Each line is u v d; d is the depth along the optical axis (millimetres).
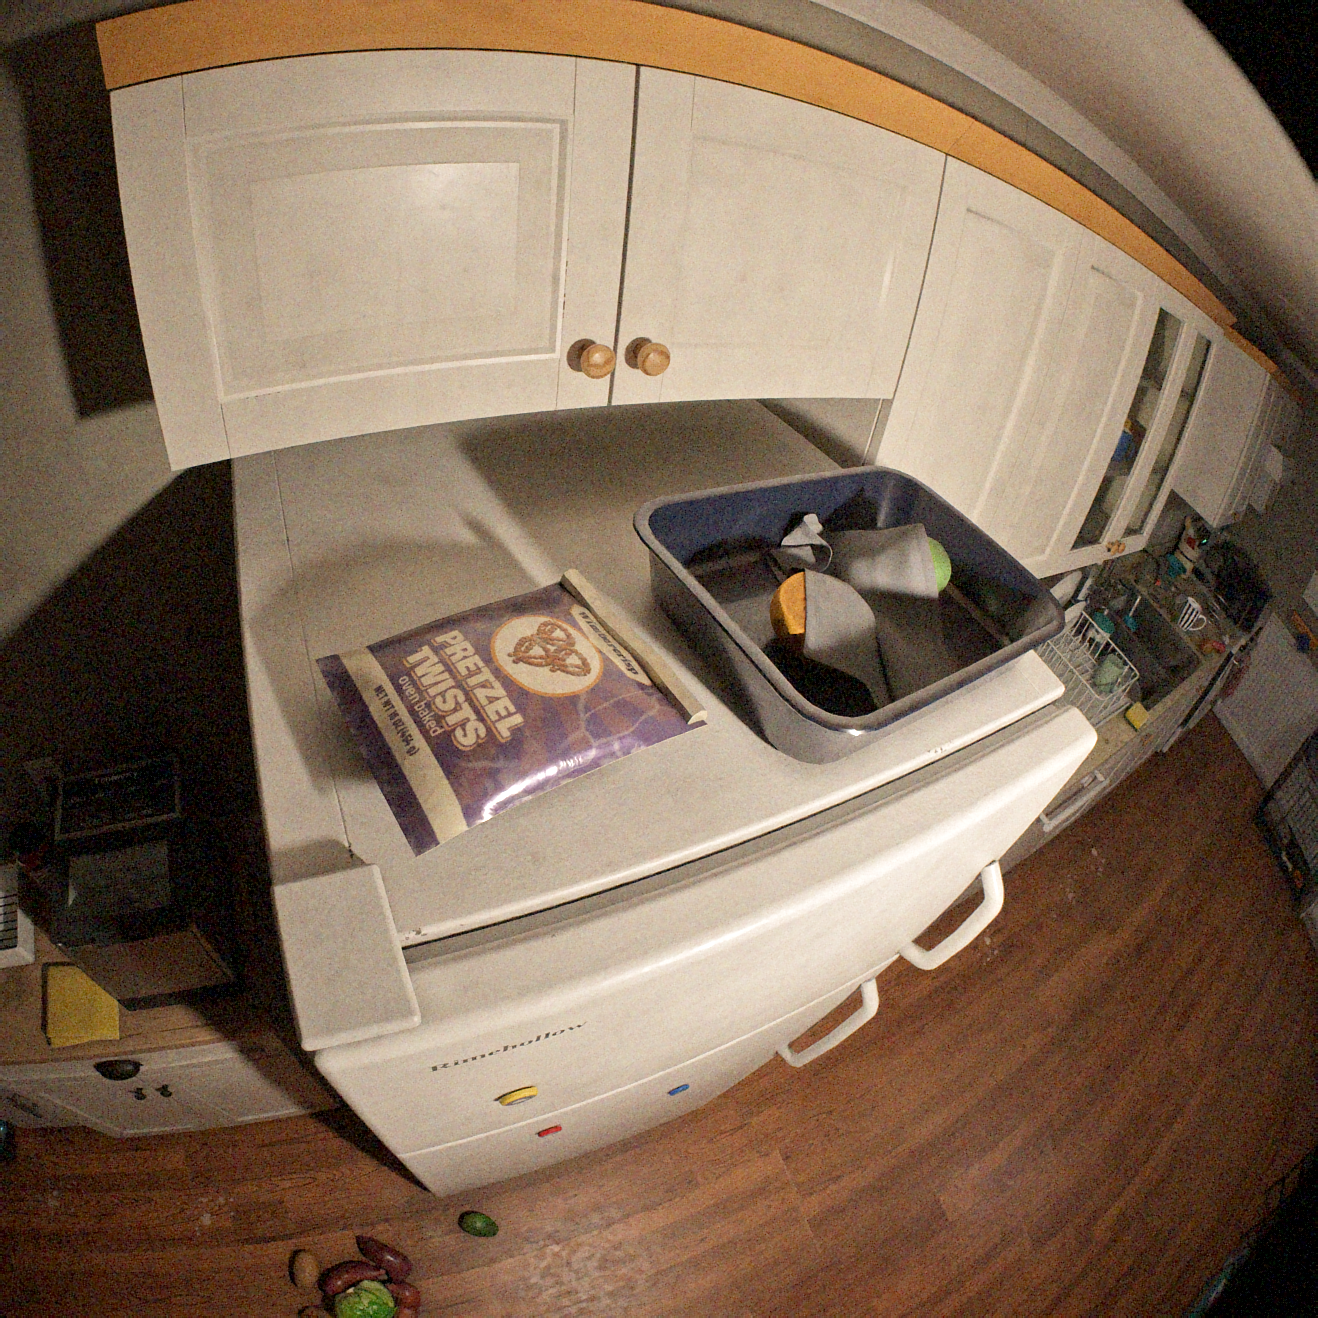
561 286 564
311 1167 1575
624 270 567
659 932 407
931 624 586
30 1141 1486
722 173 515
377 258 502
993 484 941
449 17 357
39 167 537
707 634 541
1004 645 592
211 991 1052
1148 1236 896
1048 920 2007
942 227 589
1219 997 1523
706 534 639
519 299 564
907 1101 1629
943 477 892
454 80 409
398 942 389
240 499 744
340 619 602
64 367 721
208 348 508
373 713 477
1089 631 1891
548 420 884
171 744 1212
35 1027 999
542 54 406
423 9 345
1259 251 534
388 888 426
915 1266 1218
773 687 450
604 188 504
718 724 524
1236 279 1048
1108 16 193
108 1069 1054
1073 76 472
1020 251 632
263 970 1150
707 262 580
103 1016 1019
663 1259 1381
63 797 1006
